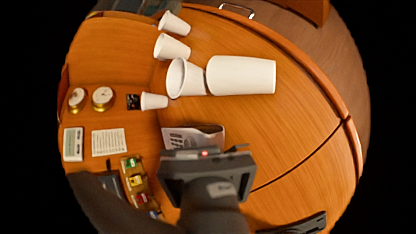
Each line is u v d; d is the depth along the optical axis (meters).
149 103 0.332
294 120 0.137
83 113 0.210
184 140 0.189
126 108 0.396
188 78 0.157
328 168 0.090
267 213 0.158
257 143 0.181
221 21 0.214
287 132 0.145
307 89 0.119
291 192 0.132
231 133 0.217
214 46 0.234
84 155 0.154
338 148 0.080
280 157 0.152
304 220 0.095
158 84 0.467
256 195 0.179
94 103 0.255
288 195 0.135
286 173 0.145
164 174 0.085
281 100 0.150
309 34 0.513
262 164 0.174
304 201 0.110
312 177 0.109
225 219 0.051
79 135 0.153
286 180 0.142
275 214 0.146
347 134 0.068
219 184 0.081
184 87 0.160
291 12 0.560
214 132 0.192
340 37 0.252
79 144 0.142
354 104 0.290
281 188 0.146
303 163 0.124
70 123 0.133
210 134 0.182
